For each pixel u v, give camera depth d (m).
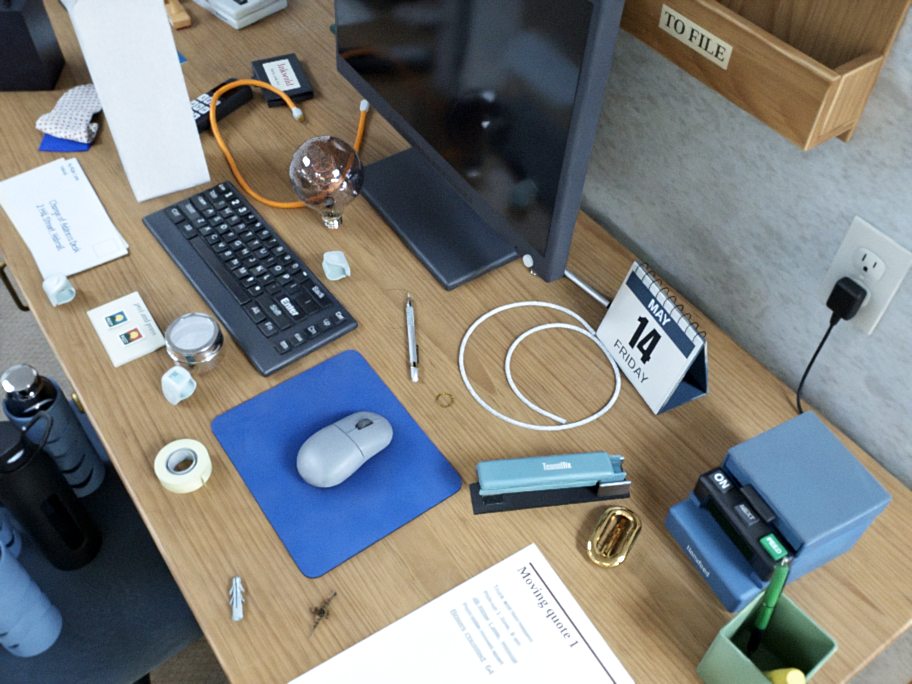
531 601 0.851
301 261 1.126
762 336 1.053
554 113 0.859
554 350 1.051
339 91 1.379
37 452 1.038
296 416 0.983
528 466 0.889
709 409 0.999
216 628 0.833
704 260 1.079
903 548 0.892
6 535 1.171
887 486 0.937
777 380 1.026
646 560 0.881
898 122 0.779
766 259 0.990
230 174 1.250
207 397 1.003
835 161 0.853
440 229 1.159
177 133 1.162
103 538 1.230
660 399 0.979
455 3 0.932
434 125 1.071
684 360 0.939
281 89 1.354
